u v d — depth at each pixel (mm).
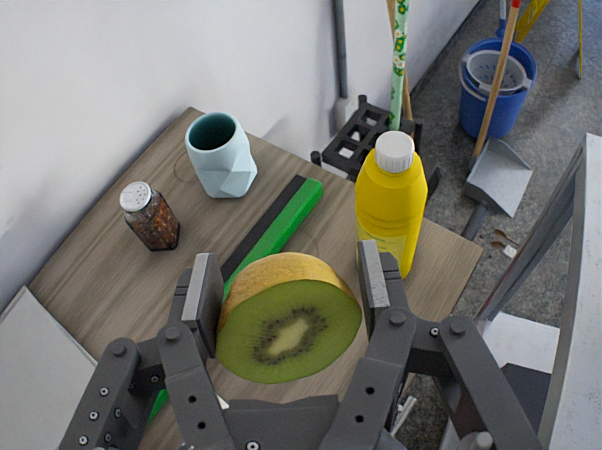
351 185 599
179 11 610
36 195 541
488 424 105
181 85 695
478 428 110
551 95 1761
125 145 652
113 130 617
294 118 1060
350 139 950
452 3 1694
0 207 493
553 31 1998
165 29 606
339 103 1201
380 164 363
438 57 1823
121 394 125
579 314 447
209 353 158
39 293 561
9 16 389
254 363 172
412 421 1184
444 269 524
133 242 588
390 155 349
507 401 110
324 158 946
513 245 1428
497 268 1394
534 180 1549
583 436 377
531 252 821
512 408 108
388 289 156
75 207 615
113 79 572
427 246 542
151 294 546
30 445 427
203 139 580
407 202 379
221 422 109
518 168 1581
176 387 118
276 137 1031
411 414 1195
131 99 619
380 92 1457
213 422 109
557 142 1628
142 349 142
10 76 428
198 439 105
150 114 667
